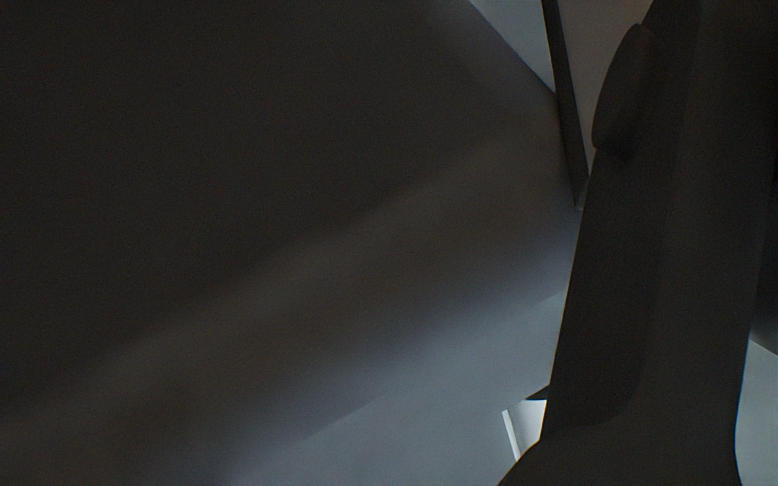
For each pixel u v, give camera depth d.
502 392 0.116
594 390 0.091
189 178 0.134
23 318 0.126
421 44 0.136
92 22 0.168
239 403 0.113
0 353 0.123
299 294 0.115
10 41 0.172
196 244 0.124
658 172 0.093
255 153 0.132
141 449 0.113
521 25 0.239
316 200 0.121
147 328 0.117
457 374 0.115
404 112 0.127
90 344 0.118
